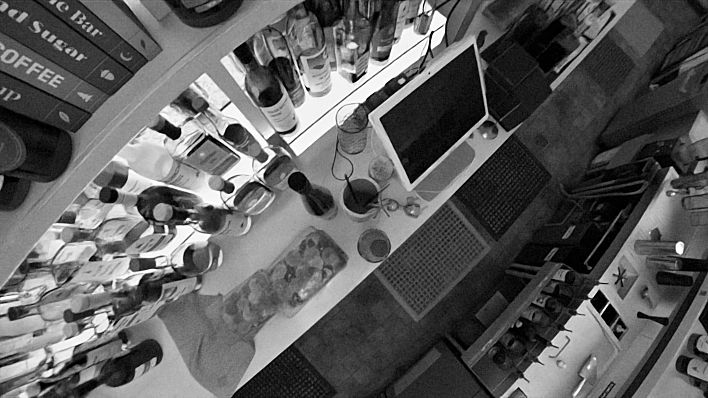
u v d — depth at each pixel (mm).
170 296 500
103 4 152
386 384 1576
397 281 1665
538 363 876
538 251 1490
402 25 536
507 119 630
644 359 795
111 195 334
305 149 671
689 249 921
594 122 1810
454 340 1469
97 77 189
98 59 179
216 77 339
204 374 593
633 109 1554
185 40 220
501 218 1713
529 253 1562
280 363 1589
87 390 402
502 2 717
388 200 651
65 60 160
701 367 502
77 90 184
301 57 433
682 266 839
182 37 221
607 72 1873
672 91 1245
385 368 1592
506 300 1637
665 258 840
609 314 934
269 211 650
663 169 1014
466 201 1720
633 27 1953
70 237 314
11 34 121
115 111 211
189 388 590
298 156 668
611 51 1900
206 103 356
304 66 460
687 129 1029
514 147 1770
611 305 905
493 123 662
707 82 982
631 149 1239
